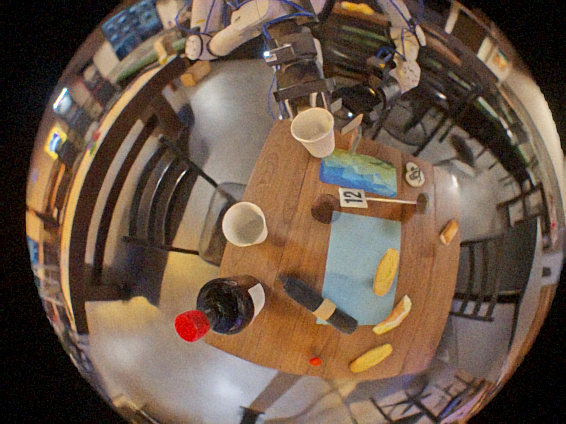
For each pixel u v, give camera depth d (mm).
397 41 294
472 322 409
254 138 1417
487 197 1264
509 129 640
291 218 444
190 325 135
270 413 707
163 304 1003
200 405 658
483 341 277
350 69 1729
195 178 1315
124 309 928
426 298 370
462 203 1240
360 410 686
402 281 391
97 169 583
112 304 916
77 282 362
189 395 695
